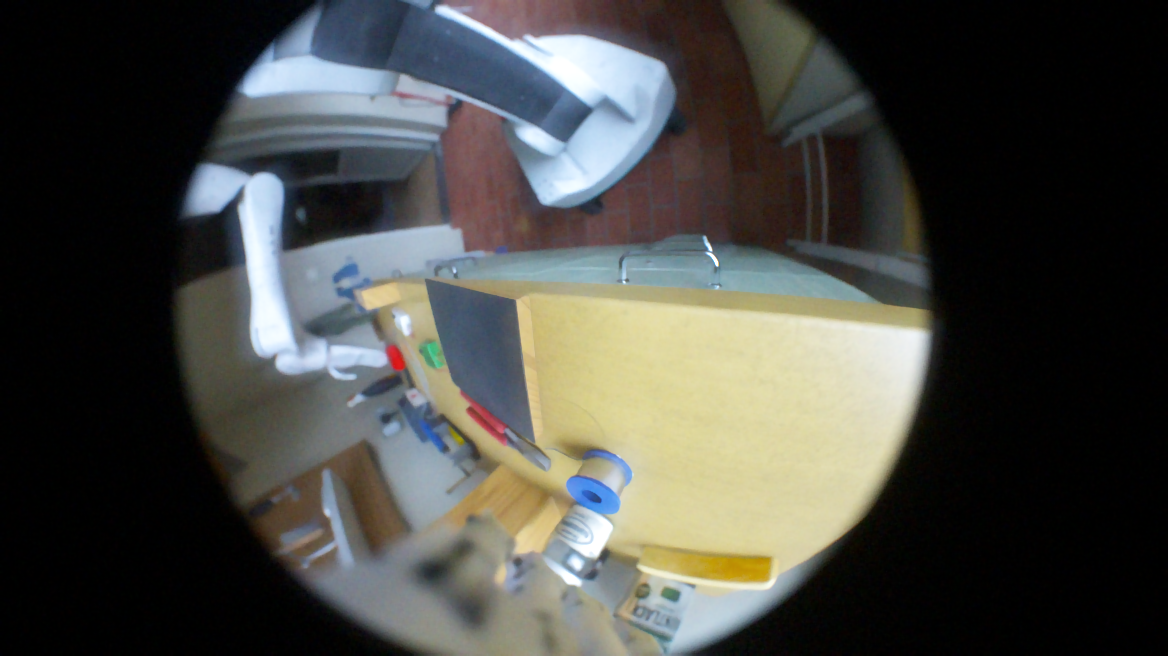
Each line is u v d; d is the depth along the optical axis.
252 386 0.570
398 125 1.187
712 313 0.088
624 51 0.370
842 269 0.420
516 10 0.739
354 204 2.710
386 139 1.276
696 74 0.510
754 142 0.501
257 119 0.404
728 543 0.104
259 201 0.204
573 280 0.276
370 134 1.094
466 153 1.370
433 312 0.244
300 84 0.110
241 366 0.530
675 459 0.120
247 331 0.575
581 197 0.691
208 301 0.378
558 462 0.214
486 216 1.432
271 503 0.192
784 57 0.169
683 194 0.721
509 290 0.174
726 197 0.630
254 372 0.592
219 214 0.964
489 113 1.136
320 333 0.896
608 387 0.138
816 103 0.217
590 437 0.166
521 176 1.152
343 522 0.218
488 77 0.271
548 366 0.169
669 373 0.109
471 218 1.543
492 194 1.335
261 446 0.378
